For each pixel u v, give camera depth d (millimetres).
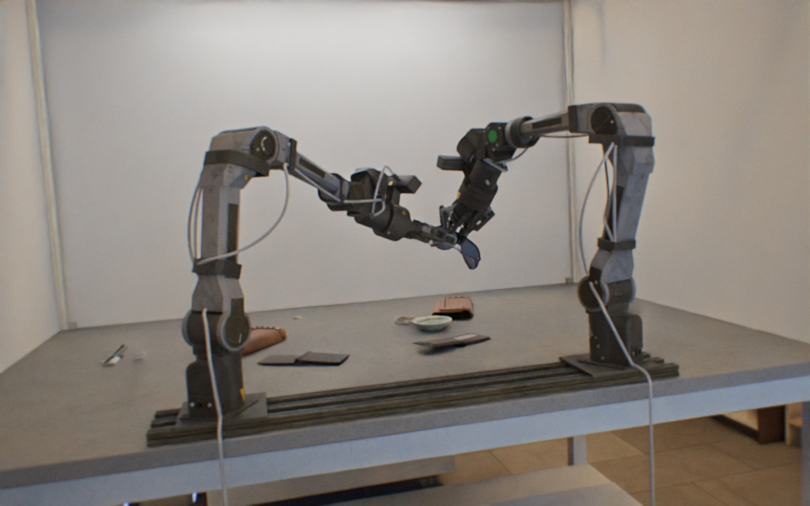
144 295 1968
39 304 1743
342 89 2059
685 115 1659
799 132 1321
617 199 1114
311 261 2075
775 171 1389
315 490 2440
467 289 2201
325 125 2055
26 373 1433
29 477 921
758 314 1465
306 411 1023
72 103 1886
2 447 997
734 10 1470
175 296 1988
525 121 1277
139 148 1936
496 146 1325
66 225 1905
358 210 1301
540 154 2228
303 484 2427
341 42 2049
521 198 2223
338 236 2089
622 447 2998
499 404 1077
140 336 1761
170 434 972
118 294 1951
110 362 1463
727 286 1556
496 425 1089
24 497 930
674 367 1162
